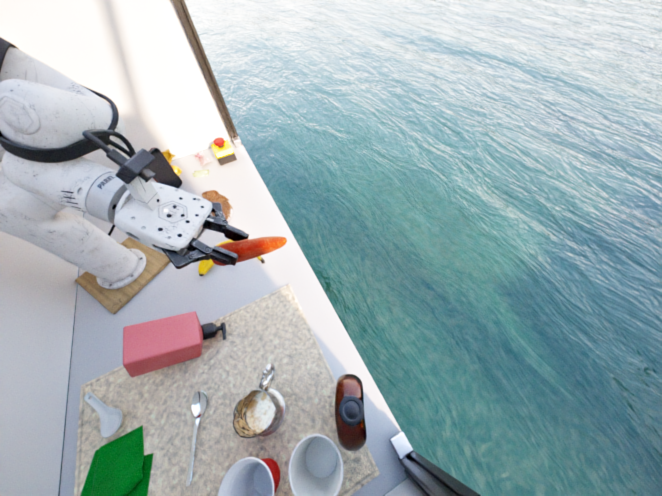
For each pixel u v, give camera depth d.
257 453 0.444
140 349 0.449
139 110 0.805
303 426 0.462
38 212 0.454
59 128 0.290
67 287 0.639
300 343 0.546
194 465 0.440
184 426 0.473
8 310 0.486
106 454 0.451
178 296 0.634
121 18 0.647
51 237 0.487
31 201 0.439
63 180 0.317
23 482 0.396
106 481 0.427
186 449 0.453
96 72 0.697
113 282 0.643
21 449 0.412
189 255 0.362
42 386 0.483
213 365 0.531
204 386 0.510
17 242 0.566
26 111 0.270
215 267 0.676
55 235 0.490
